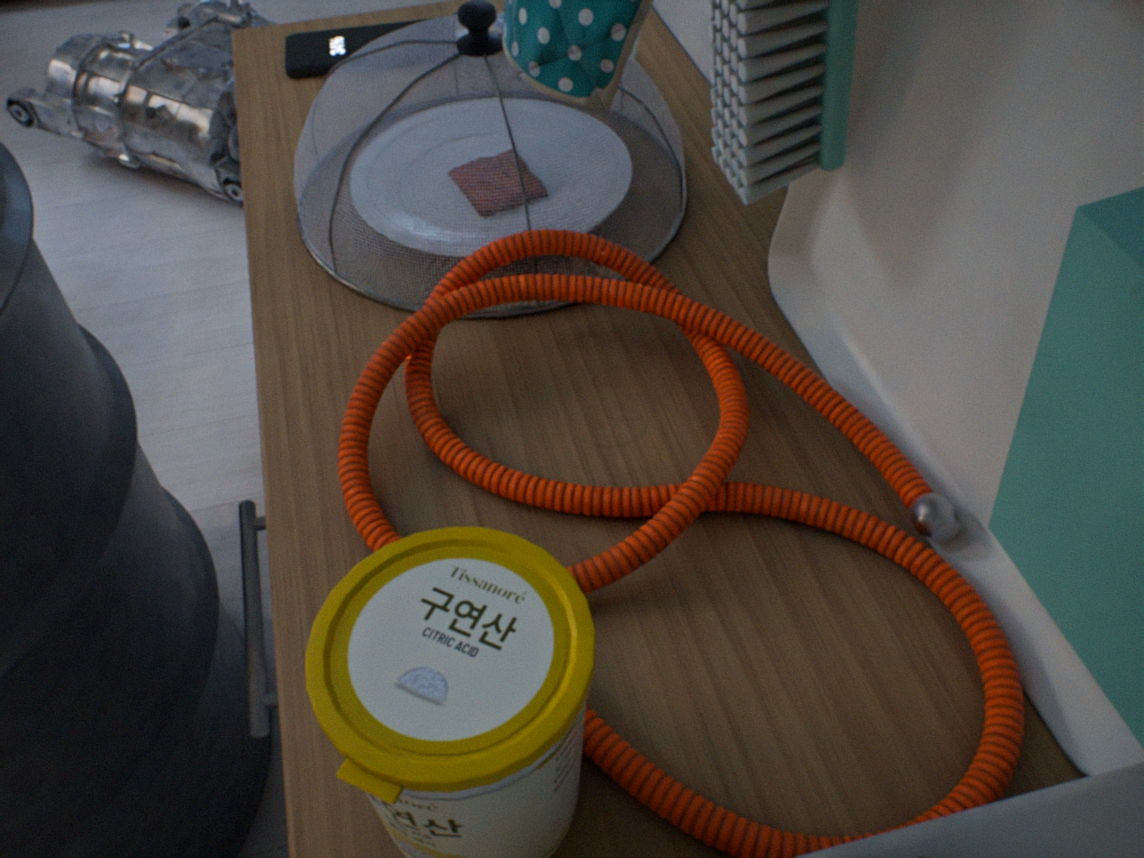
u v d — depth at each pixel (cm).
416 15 95.1
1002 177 46.6
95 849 92.6
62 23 275.3
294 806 42.8
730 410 54.8
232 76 203.8
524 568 35.8
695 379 60.3
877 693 45.9
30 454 74.9
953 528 49.8
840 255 60.4
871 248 57.2
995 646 45.6
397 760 30.8
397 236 67.6
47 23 275.5
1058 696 44.8
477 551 36.3
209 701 109.2
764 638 48.0
